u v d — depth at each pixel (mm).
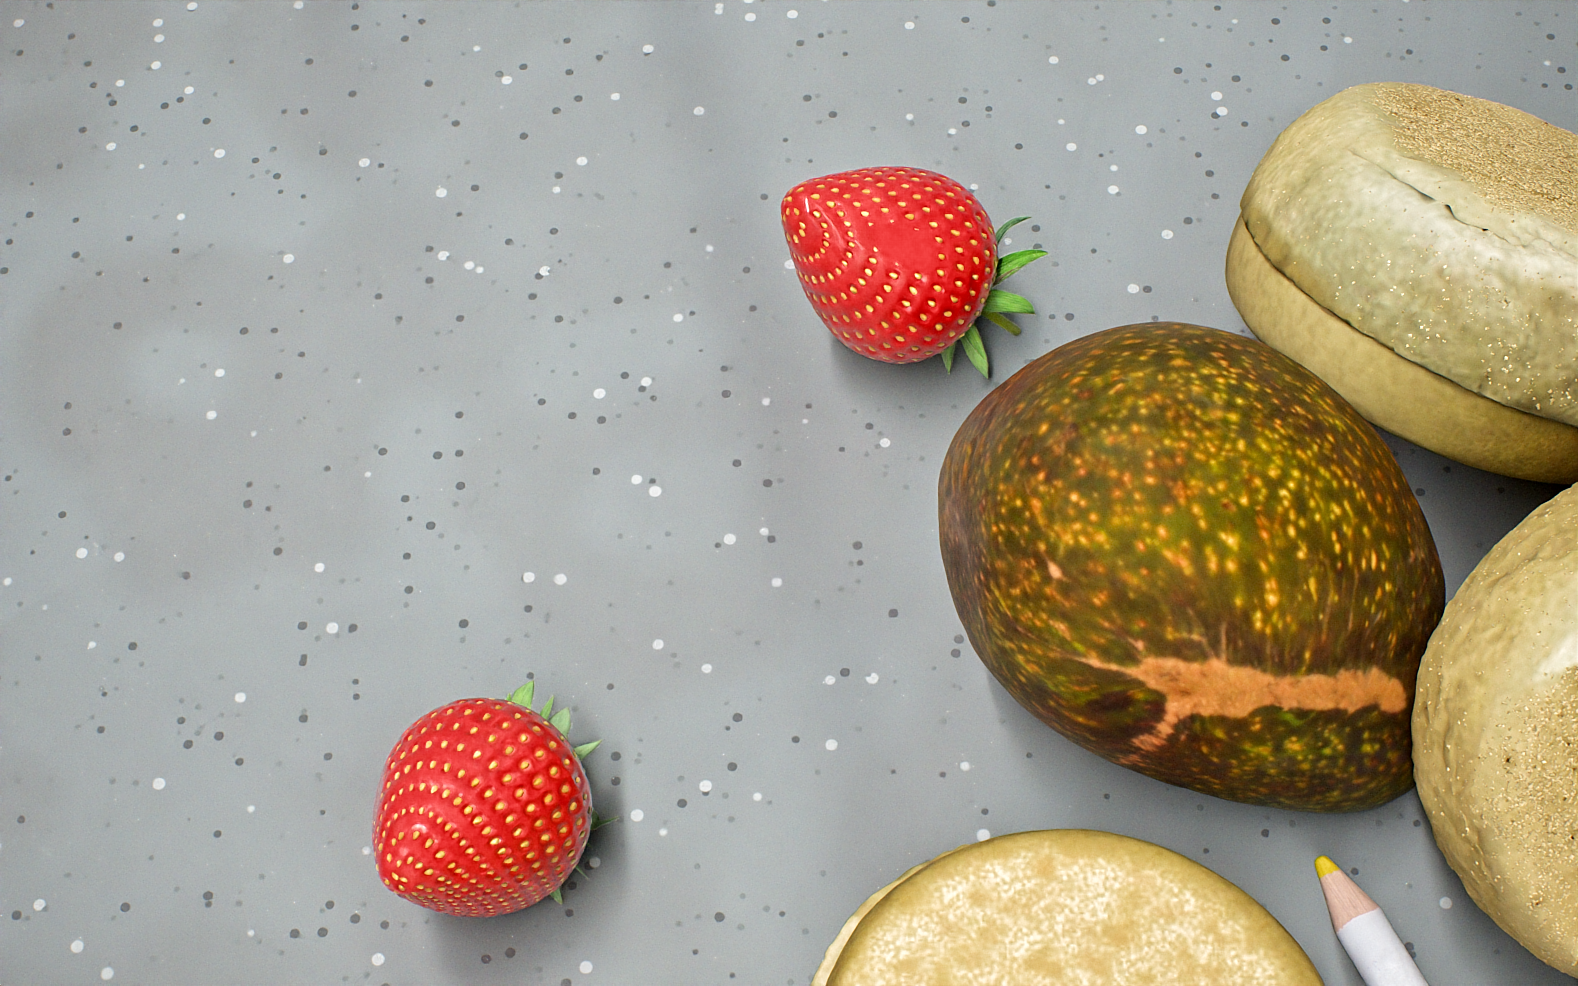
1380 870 439
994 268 472
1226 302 501
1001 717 458
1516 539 391
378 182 529
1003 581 404
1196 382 398
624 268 514
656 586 476
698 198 521
